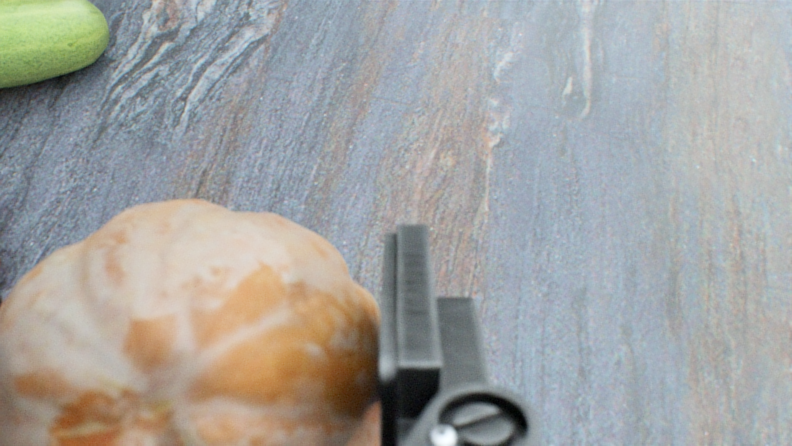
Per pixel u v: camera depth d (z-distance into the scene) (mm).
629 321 277
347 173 321
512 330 277
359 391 108
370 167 322
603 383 264
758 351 268
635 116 332
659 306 280
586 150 322
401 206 310
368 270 293
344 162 324
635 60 351
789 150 318
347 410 107
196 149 331
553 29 365
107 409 94
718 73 344
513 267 291
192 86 353
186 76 357
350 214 309
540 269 291
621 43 358
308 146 330
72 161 330
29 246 306
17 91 356
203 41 370
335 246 300
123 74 359
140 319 94
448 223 304
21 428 95
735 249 292
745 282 284
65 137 338
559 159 320
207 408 95
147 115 344
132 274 97
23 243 307
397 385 75
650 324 276
